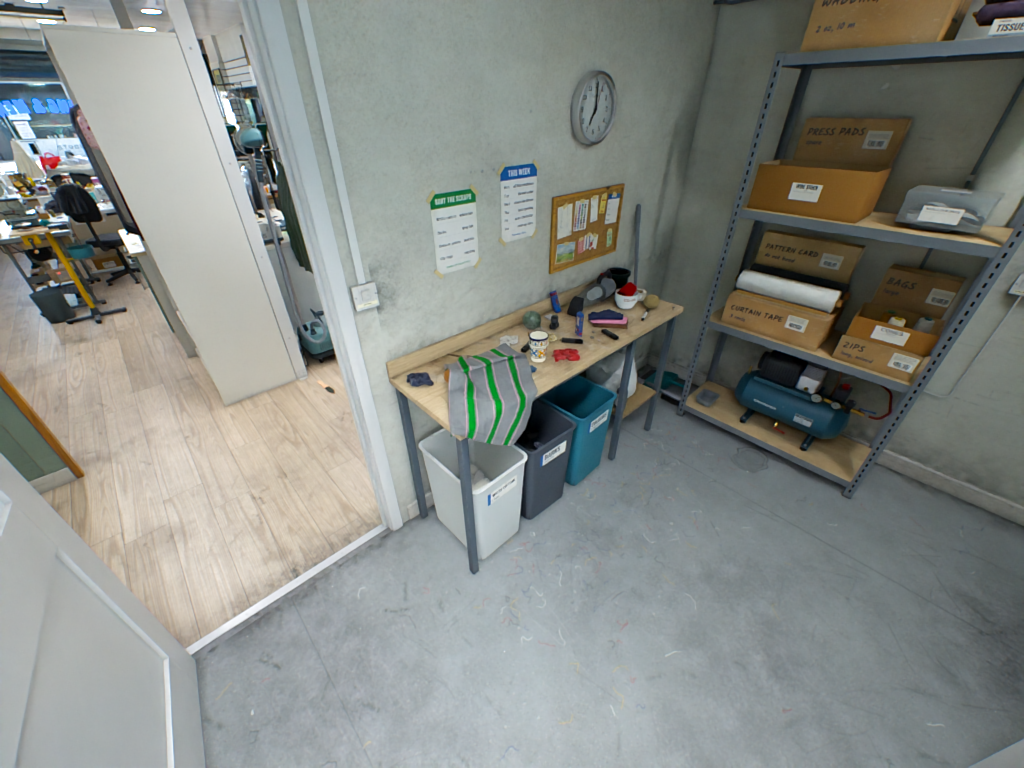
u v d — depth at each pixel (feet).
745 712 4.725
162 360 11.405
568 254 6.951
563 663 5.153
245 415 9.344
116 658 3.693
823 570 6.146
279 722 4.683
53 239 12.369
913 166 6.153
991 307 6.113
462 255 5.502
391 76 4.058
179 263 8.003
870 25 5.073
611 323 6.656
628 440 8.548
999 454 6.653
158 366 11.143
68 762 2.721
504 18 4.596
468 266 5.645
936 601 5.753
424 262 5.158
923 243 5.382
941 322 6.156
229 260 8.535
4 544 2.878
